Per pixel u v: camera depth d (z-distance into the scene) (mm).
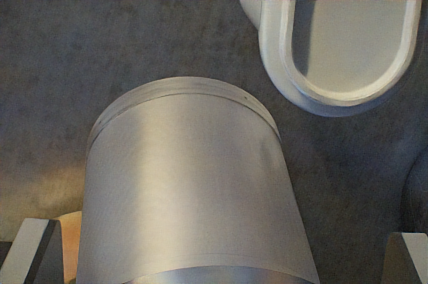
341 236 420
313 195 407
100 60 361
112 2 351
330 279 430
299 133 392
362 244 424
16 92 360
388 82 288
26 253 145
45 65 357
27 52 354
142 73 367
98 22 354
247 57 372
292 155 396
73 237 351
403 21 285
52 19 350
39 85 361
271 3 273
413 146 405
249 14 339
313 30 281
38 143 372
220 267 152
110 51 360
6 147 370
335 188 408
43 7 347
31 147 372
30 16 347
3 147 370
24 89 360
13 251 146
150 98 206
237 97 211
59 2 347
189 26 361
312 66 286
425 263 147
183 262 160
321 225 415
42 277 144
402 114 397
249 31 367
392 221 422
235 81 376
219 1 359
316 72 287
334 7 278
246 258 162
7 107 362
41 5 346
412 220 398
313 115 389
